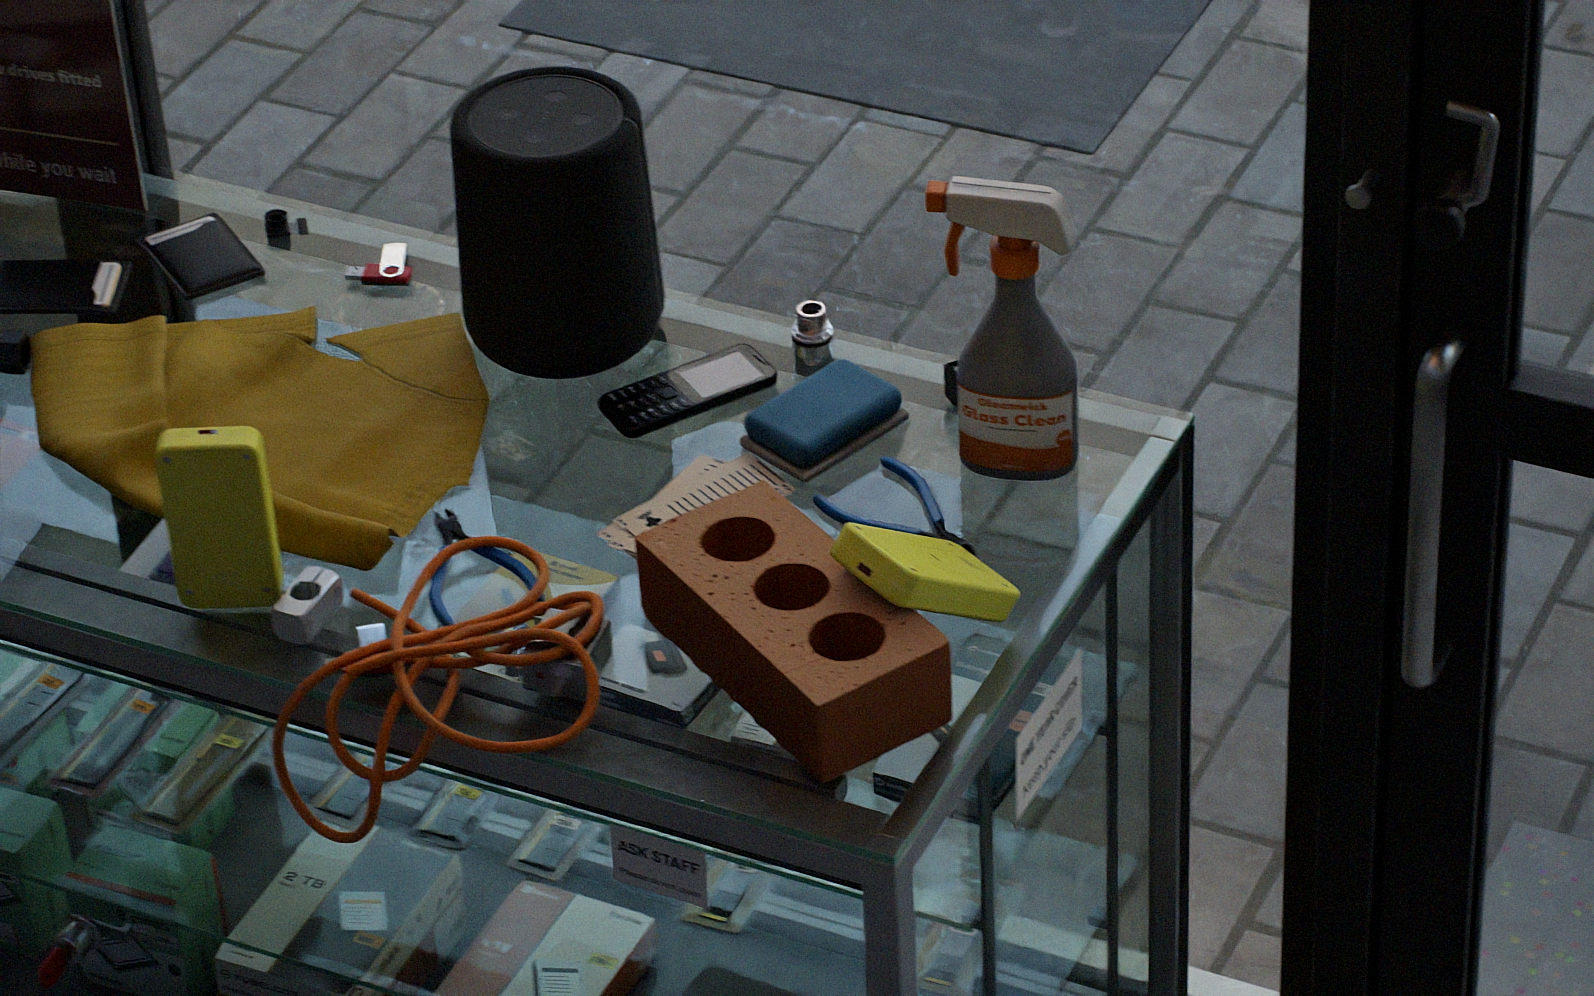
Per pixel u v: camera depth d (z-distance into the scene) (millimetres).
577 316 2981
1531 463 2945
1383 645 3086
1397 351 2927
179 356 3042
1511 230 2840
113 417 2988
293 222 3204
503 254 2959
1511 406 2924
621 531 2879
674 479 2922
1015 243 2803
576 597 2787
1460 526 3005
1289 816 3378
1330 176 3000
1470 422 2947
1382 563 3039
